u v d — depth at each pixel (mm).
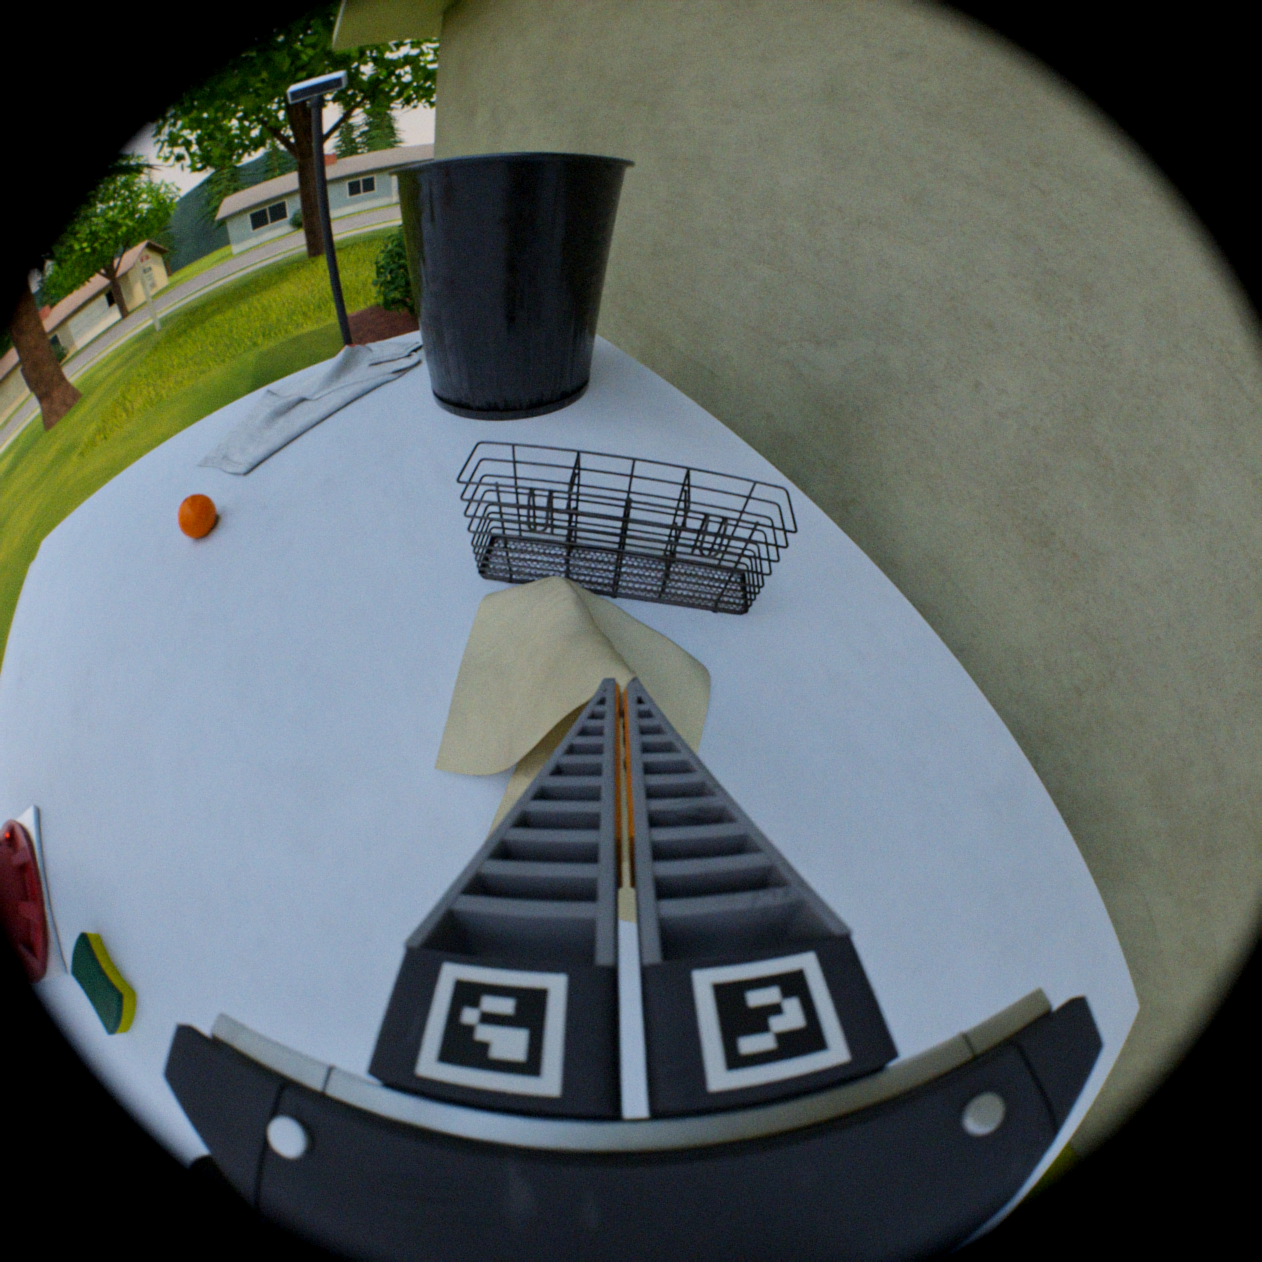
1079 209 150
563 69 526
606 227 351
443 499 423
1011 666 580
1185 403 171
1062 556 437
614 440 512
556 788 90
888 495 682
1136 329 188
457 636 343
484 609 354
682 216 681
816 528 479
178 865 188
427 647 334
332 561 364
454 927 57
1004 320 354
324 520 389
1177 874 258
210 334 2808
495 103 787
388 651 326
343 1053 156
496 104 788
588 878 65
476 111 882
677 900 60
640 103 512
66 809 150
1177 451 211
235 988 153
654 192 685
